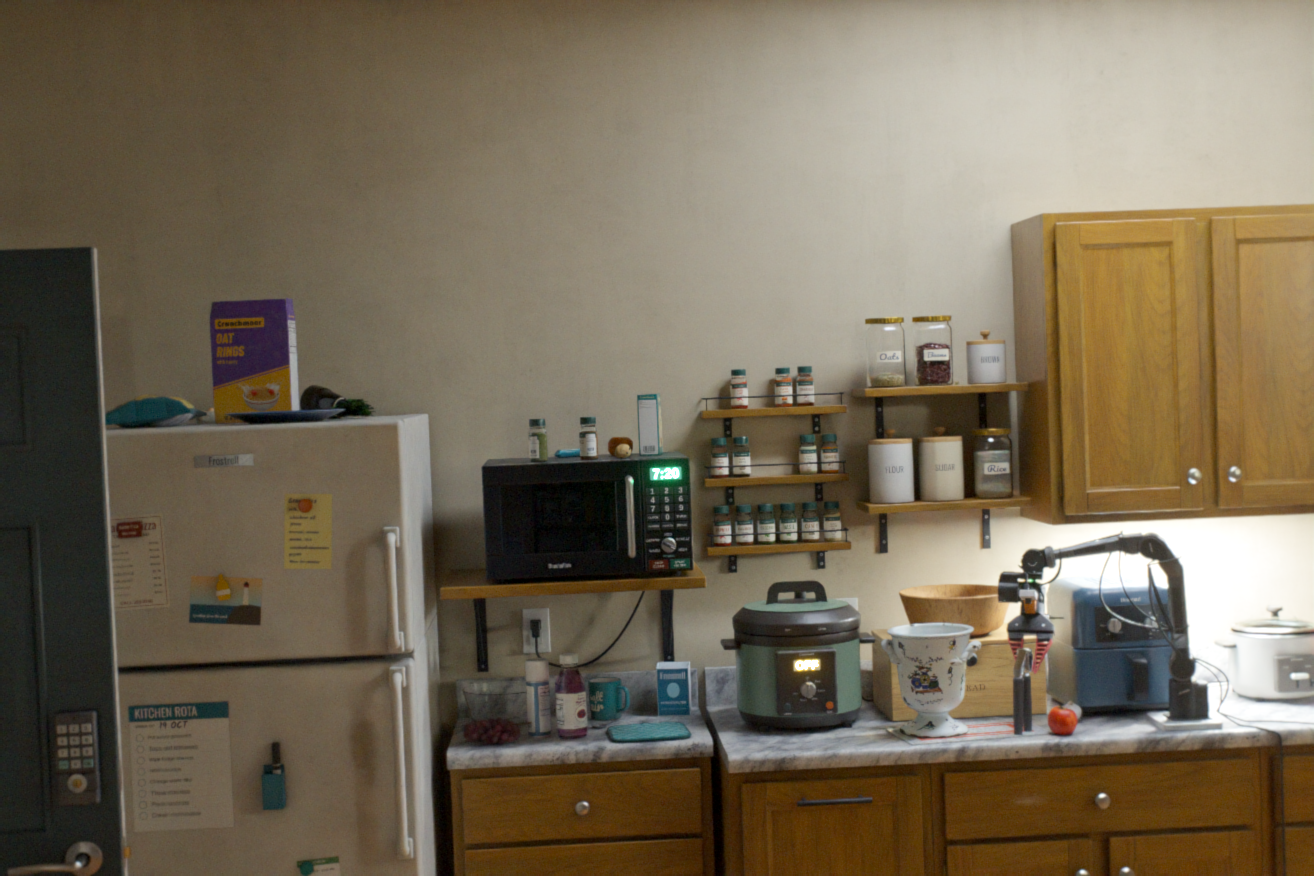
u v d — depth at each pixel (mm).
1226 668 4693
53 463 3174
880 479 4485
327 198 4556
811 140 4614
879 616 4663
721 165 4604
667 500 4179
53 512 3176
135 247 4535
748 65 4600
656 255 4603
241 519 3807
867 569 4657
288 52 4539
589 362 4603
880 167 4626
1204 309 4369
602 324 4602
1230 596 4709
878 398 4638
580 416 4607
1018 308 4603
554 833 4187
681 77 4592
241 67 4534
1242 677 4427
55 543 3178
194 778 3819
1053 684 4489
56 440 3173
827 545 4581
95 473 3181
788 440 4636
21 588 3175
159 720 3811
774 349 4627
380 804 3842
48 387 3169
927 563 4665
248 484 3806
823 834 4039
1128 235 4333
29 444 3165
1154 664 4281
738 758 4015
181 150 4533
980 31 4627
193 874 3826
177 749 3815
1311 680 4348
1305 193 4685
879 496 4489
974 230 4643
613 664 4631
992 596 4323
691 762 4220
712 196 4606
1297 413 4375
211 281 4548
